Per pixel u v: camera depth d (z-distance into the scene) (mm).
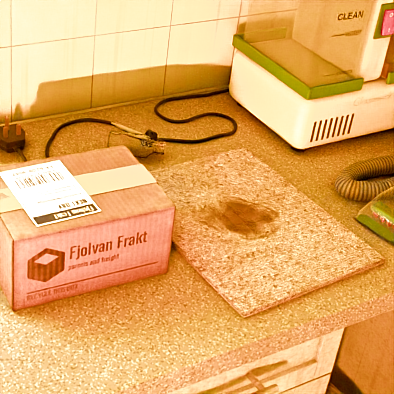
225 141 1478
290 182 1391
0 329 1034
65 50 1431
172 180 1337
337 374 2040
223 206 1292
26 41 1383
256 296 1125
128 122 1495
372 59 1442
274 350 1102
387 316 1839
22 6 1346
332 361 1280
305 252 1219
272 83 1465
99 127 1469
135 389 990
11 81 1408
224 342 1060
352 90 1437
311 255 1214
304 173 1419
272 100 1472
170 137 1468
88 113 1506
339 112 1447
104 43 1465
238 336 1072
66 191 1092
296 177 1406
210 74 1631
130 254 1105
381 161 1420
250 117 1562
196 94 1601
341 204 1353
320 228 1273
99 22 1437
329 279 1174
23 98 1438
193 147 1449
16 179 1102
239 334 1075
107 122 1477
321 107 1417
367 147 1518
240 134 1505
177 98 1581
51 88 1457
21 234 1009
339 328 1159
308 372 1260
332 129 1461
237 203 1303
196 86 1628
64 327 1050
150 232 1100
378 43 1428
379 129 1535
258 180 1366
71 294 1094
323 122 1439
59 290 1079
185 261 1186
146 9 1473
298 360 1242
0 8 1328
